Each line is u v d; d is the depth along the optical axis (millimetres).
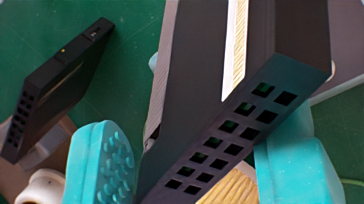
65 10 464
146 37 450
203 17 160
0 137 492
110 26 450
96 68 478
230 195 423
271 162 127
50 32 478
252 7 129
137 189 165
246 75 119
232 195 424
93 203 146
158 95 177
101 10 453
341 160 442
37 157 487
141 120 488
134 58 463
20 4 476
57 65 395
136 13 444
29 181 543
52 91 401
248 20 128
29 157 490
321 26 120
